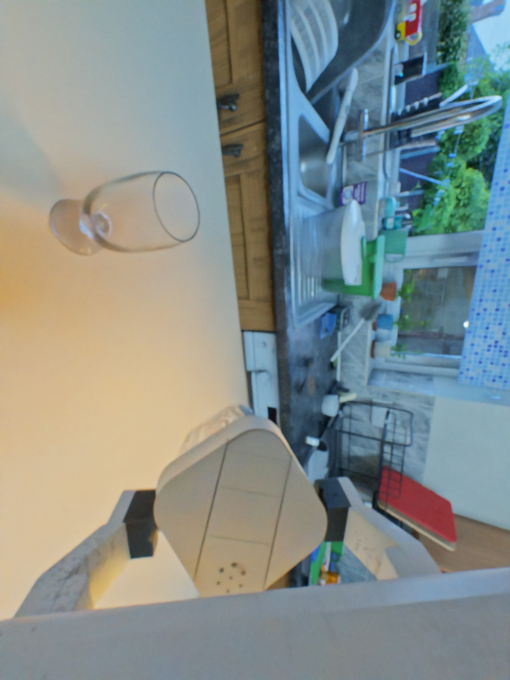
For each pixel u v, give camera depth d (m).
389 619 0.063
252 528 0.095
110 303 0.381
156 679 0.053
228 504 0.094
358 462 1.458
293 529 0.097
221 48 0.631
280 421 0.885
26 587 0.324
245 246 0.746
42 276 0.309
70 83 0.316
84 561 0.082
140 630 0.060
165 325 0.471
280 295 0.715
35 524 0.326
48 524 0.338
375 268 0.871
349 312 1.201
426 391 1.222
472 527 1.224
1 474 0.293
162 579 0.523
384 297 1.239
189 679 0.053
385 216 1.110
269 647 0.058
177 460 0.105
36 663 0.055
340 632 0.061
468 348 1.106
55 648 0.057
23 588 0.322
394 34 1.022
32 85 0.286
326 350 1.114
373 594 0.068
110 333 0.385
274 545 0.096
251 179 0.682
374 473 1.434
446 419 1.186
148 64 0.399
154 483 0.483
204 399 0.583
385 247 1.136
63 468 0.347
